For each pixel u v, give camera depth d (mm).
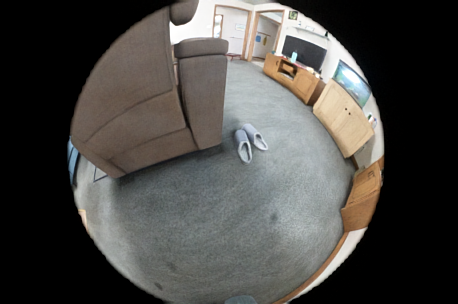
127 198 468
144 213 451
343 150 841
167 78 197
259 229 482
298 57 1031
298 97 1397
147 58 114
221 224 491
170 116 324
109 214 348
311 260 296
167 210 493
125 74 109
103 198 389
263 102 1097
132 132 284
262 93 1227
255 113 964
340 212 475
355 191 411
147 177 572
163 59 142
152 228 415
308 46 676
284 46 1107
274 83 1562
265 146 743
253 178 639
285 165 702
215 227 479
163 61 147
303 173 678
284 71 1499
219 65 255
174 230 439
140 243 333
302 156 759
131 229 365
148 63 128
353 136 604
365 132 382
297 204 557
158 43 96
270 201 569
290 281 221
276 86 1485
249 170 665
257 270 331
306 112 1172
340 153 863
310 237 417
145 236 373
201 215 507
